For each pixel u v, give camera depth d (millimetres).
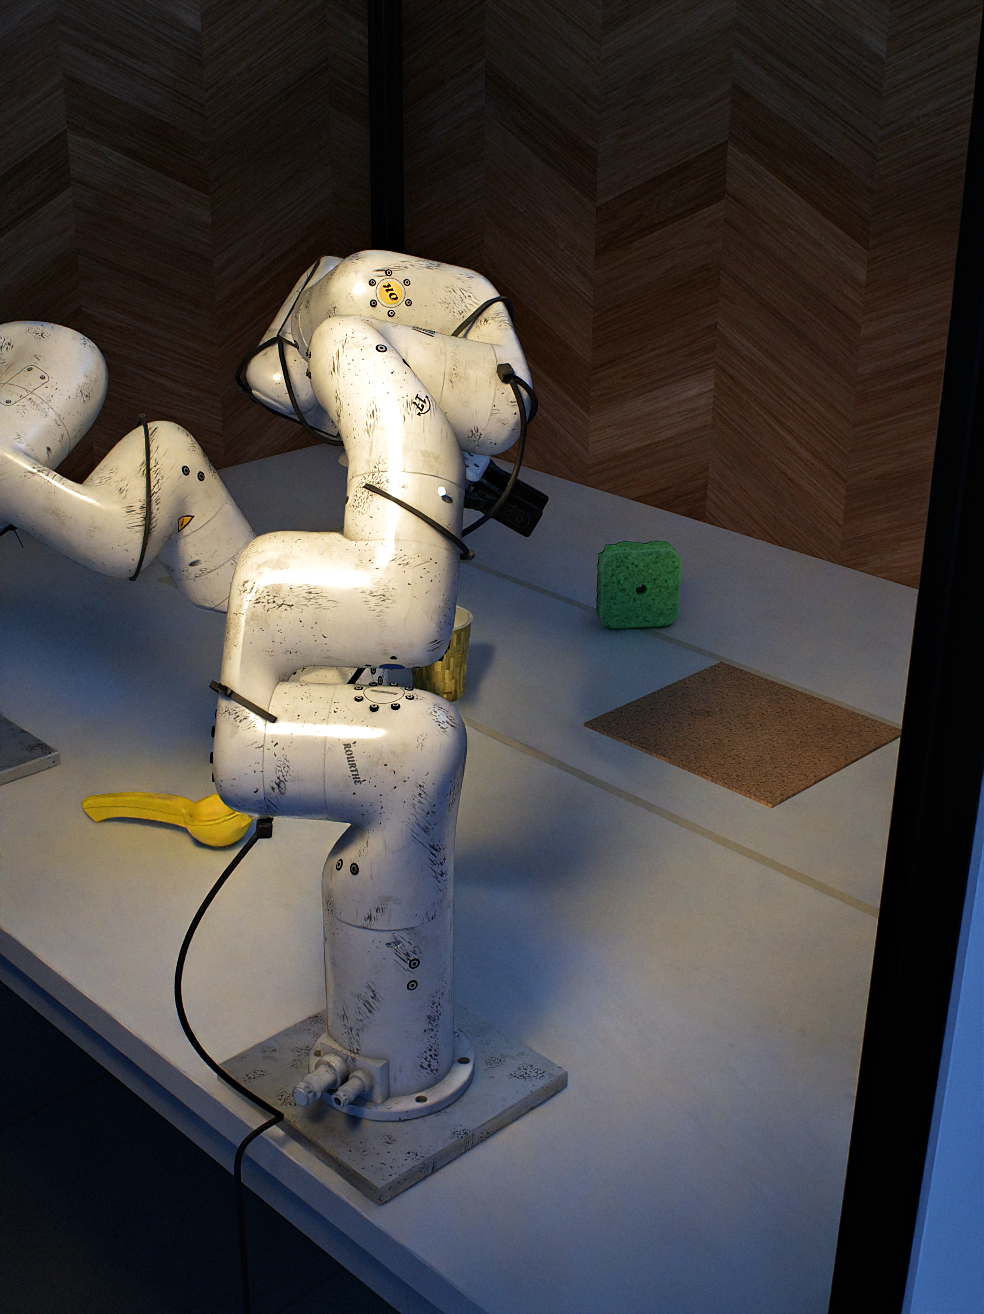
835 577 2263
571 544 2374
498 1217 1137
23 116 2270
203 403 2626
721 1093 1261
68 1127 2418
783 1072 1284
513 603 2167
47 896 1508
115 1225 2235
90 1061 2560
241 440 2701
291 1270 2164
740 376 2342
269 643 1143
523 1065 1266
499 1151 1199
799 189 2185
